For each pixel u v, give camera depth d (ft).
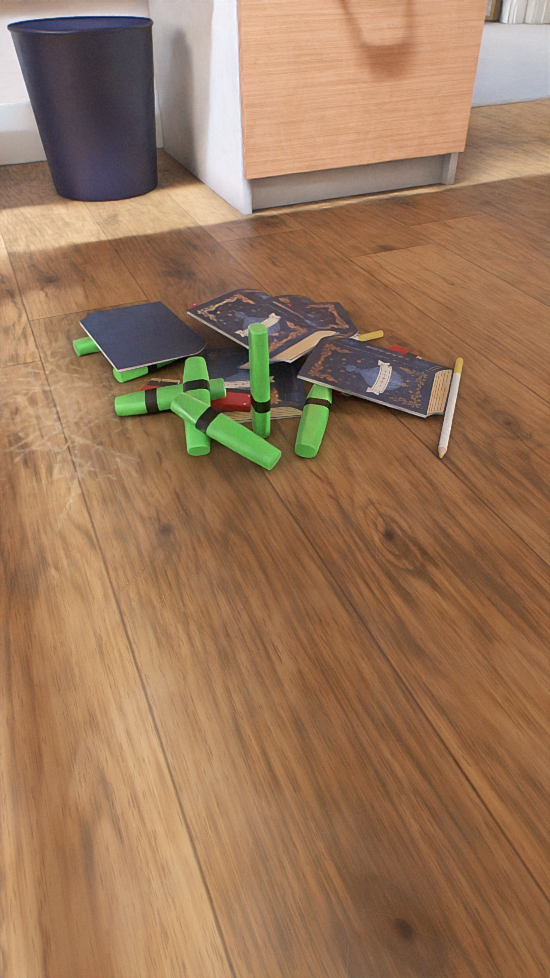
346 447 2.191
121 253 3.570
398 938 1.118
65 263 3.471
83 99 3.862
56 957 1.104
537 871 1.195
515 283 3.192
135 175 4.253
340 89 3.758
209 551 1.829
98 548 1.844
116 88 3.881
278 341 2.590
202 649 1.578
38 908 1.160
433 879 1.187
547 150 5.117
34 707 1.465
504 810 1.279
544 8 11.963
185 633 1.615
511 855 1.216
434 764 1.351
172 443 2.222
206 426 2.107
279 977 1.079
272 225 3.881
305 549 1.830
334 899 1.165
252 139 3.732
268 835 1.249
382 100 3.886
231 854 1.224
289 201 4.162
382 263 3.409
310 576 1.752
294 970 1.086
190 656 1.563
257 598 1.697
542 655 1.551
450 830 1.252
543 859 1.210
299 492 2.017
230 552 1.825
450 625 1.622
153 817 1.278
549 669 1.521
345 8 3.524
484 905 1.154
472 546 1.829
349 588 1.718
